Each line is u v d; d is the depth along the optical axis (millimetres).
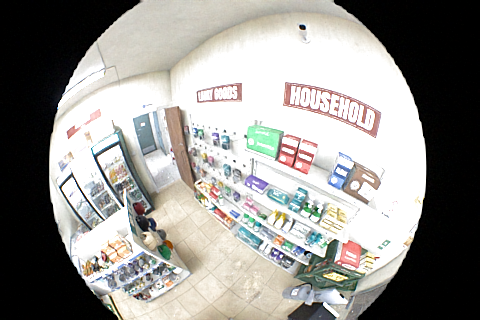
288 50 492
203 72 1128
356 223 603
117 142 1107
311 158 592
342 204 661
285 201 912
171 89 1899
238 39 641
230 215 1711
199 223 2042
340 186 506
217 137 1217
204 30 579
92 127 777
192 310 650
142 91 1435
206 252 1561
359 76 252
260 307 765
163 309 495
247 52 689
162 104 1941
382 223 341
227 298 916
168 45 687
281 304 753
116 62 381
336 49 252
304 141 626
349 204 609
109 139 964
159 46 623
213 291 1000
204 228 1959
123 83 995
